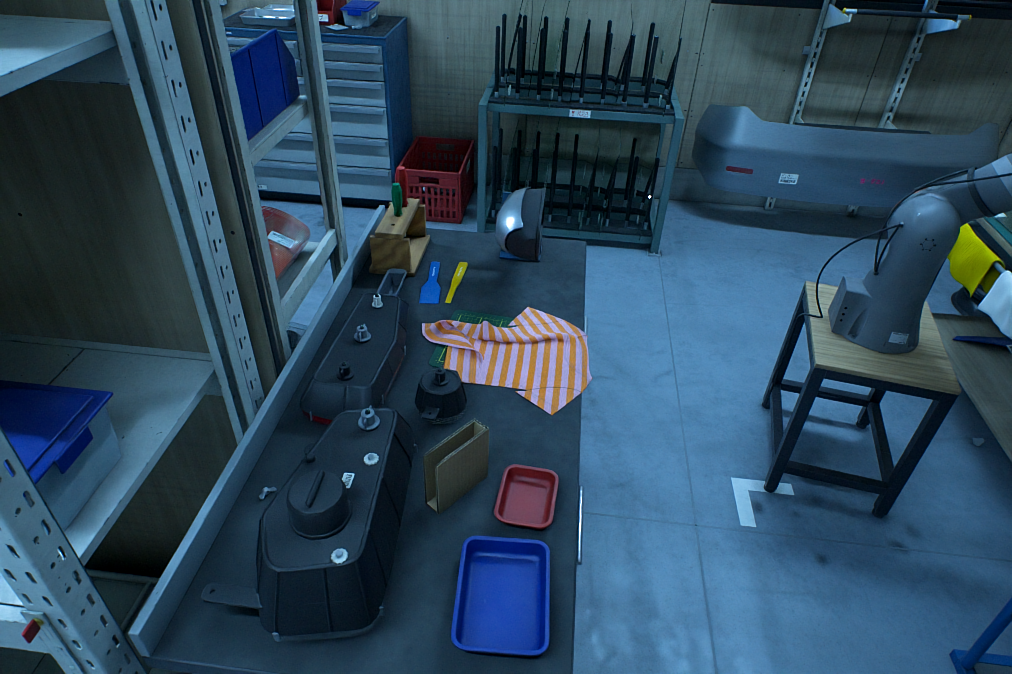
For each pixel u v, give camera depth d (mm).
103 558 1890
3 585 886
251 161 1183
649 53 3365
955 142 3341
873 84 3574
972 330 2720
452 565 1059
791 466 2206
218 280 1110
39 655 1637
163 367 1245
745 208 4039
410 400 1360
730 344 2954
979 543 2152
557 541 1101
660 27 3528
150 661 937
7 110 1089
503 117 3913
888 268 1894
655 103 3362
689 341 2963
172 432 1124
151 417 1141
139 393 1187
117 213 1184
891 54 3477
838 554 2103
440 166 4143
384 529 999
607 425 2529
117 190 1156
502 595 1017
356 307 1481
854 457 2435
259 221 1237
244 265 1220
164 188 1016
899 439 2516
